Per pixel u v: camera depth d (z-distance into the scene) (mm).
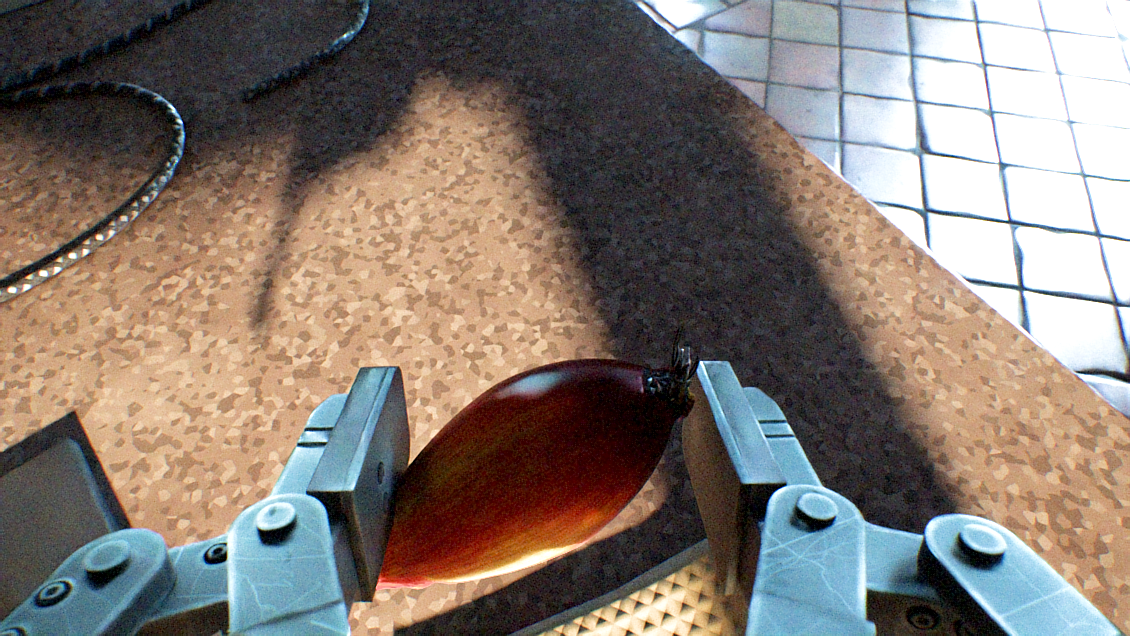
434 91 335
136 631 81
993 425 242
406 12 368
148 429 243
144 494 231
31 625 77
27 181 306
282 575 83
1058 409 245
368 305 270
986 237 1392
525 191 301
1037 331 1277
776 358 256
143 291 274
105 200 299
